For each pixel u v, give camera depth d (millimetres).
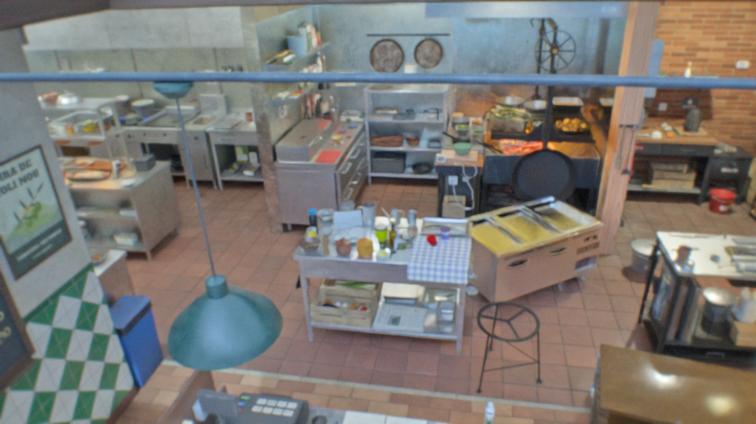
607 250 5460
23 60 2778
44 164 2948
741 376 3296
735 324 3847
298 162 5687
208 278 1370
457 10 4916
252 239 6004
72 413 3259
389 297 4483
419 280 3926
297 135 5937
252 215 6550
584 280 5063
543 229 4796
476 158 5545
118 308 3883
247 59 5243
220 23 6006
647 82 957
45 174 2959
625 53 4702
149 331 4011
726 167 6194
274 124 5692
